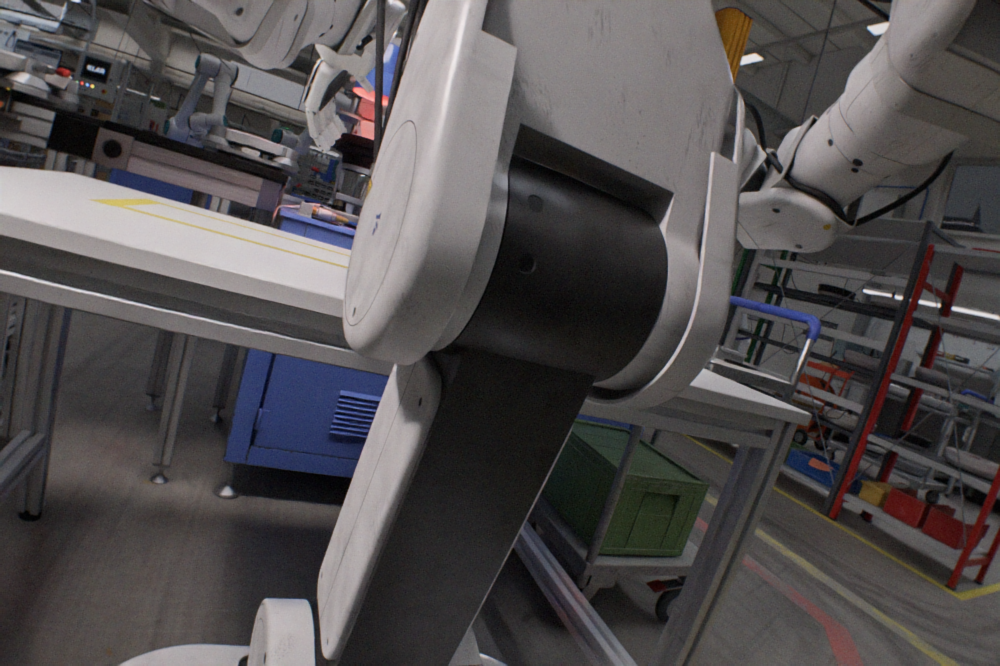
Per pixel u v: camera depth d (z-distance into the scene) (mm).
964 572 2669
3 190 496
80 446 1430
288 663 405
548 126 301
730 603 1724
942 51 264
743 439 752
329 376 1496
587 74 308
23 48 4947
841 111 385
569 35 300
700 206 355
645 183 341
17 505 1045
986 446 5078
